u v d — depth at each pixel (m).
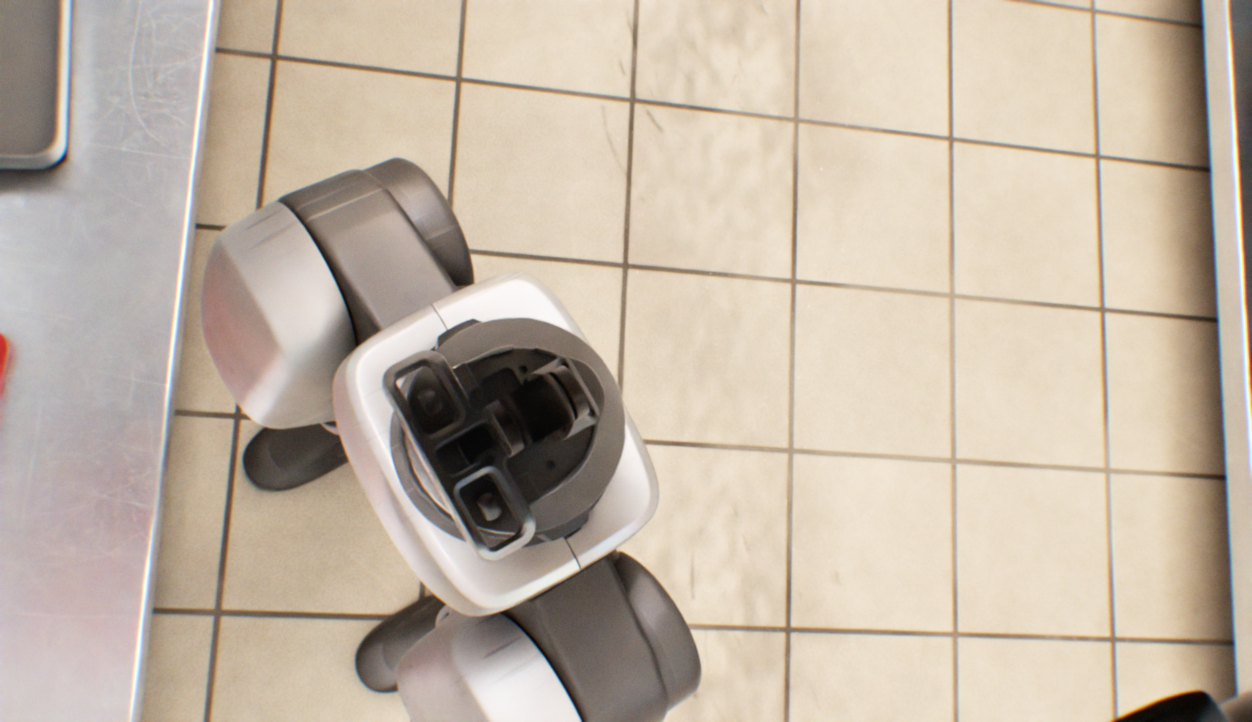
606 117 1.347
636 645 0.542
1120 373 1.431
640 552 1.271
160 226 0.980
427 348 0.492
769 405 1.330
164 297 0.971
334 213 0.550
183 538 1.177
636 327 1.312
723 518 1.296
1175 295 1.466
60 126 0.934
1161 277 1.466
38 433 0.933
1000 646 1.339
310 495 1.209
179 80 1.003
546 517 0.447
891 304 1.382
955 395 1.380
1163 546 1.404
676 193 1.349
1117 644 1.370
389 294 0.535
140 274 0.970
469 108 1.314
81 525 0.929
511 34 1.340
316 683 1.180
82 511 0.930
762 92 1.393
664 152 1.354
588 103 1.345
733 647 1.275
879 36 1.439
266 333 0.549
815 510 1.320
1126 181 1.479
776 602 1.293
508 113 1.323
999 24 1.478
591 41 1.359
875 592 1.319
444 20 1.326
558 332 0.460
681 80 1.374
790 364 1.343
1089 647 1.362
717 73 1.385
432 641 0.599
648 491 0.501
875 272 1.385
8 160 0.926
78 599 0.919
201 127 1.004
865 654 1.304
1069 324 1.427
